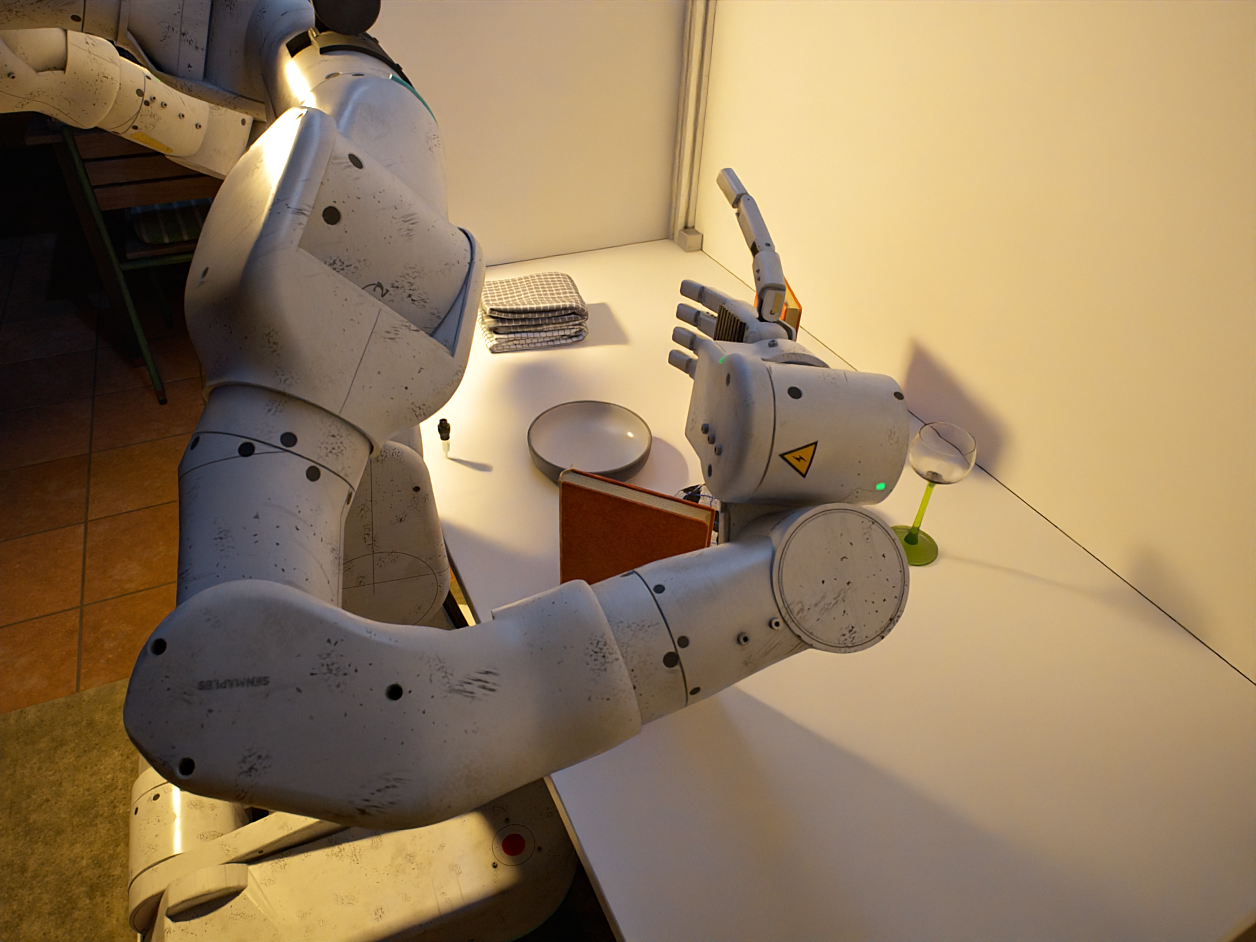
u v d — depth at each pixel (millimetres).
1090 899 685
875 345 1302
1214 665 894
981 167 1037
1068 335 984
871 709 829
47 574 1870
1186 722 833
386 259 461
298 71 564
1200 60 776
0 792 1451
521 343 1351
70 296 2921
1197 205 813
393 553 800
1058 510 1059
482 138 1452
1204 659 900
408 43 1309
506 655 371
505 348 1344
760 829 723
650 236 1733
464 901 995
